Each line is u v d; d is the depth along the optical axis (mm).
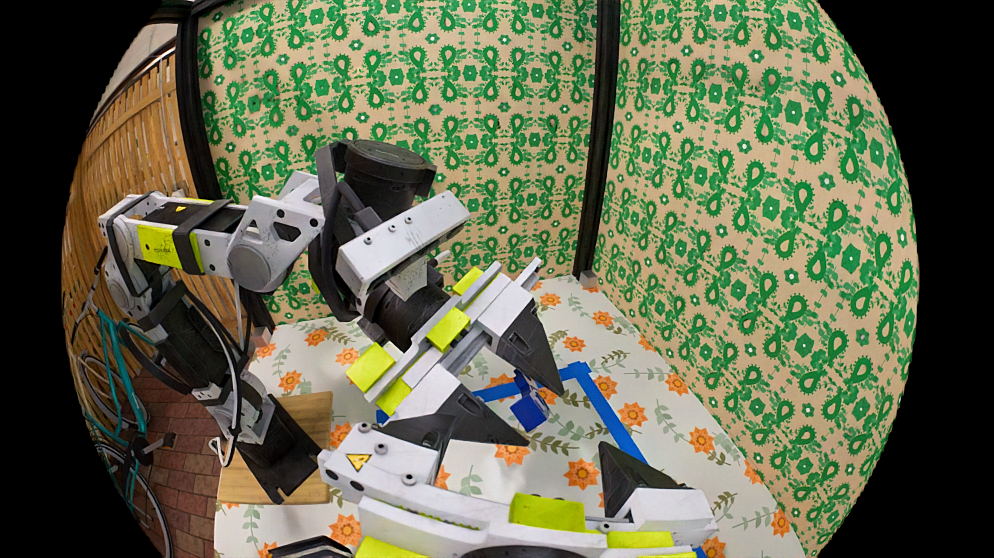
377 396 180
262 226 179
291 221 182
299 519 326
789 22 172
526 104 597
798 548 176
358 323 215
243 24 328
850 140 167
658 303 608
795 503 244
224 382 312
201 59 325
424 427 151
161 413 1114
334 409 510
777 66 235
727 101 343
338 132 520
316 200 253
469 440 179
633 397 532
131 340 833
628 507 117
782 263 319
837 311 233
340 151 189
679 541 100
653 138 527
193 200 212
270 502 328
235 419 297
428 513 97
